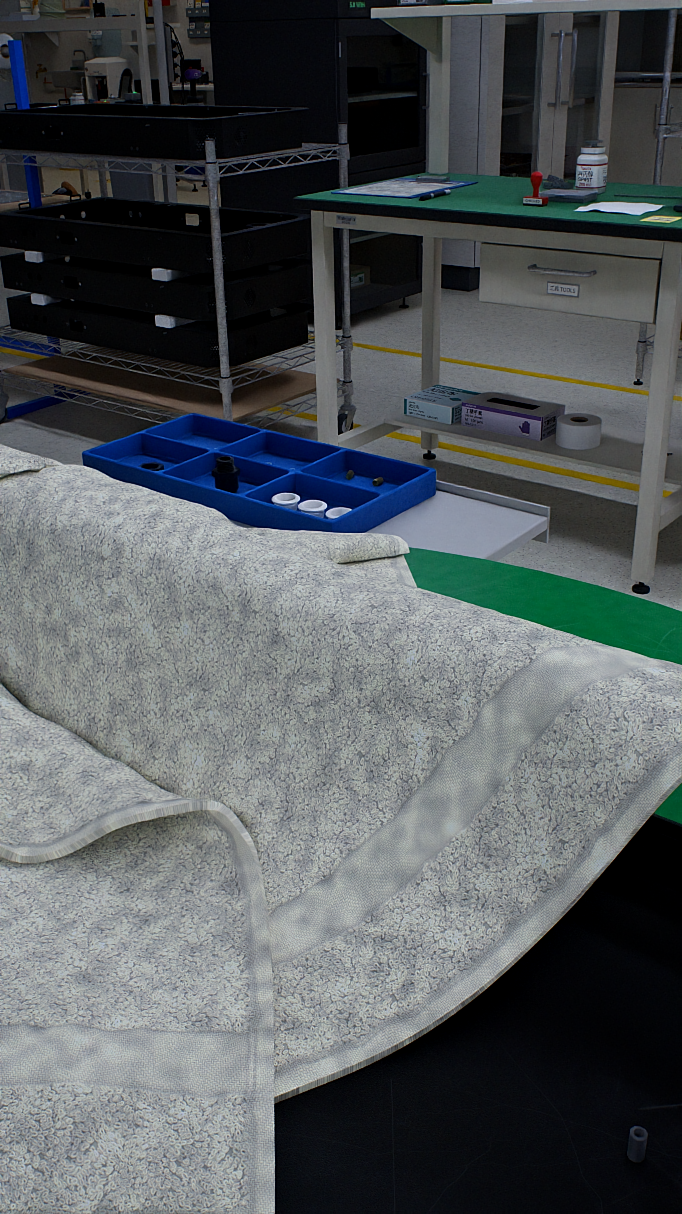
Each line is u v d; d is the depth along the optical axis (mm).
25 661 589
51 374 3738
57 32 11098
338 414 3645
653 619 692
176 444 1105
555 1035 408
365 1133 374
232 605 513
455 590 735
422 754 448
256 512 963
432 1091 388
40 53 11343
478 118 5215
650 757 399
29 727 547
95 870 483
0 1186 349
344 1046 400
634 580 2678
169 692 530
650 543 2550
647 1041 405
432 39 2960
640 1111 379
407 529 958
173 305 3262
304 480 1017
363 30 4495
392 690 460
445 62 2998
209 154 2906
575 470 3341
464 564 770
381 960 423
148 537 546
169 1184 353
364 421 3805
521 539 947
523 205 2551
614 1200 351
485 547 921
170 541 543
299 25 4482
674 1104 381
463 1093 387
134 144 3128
